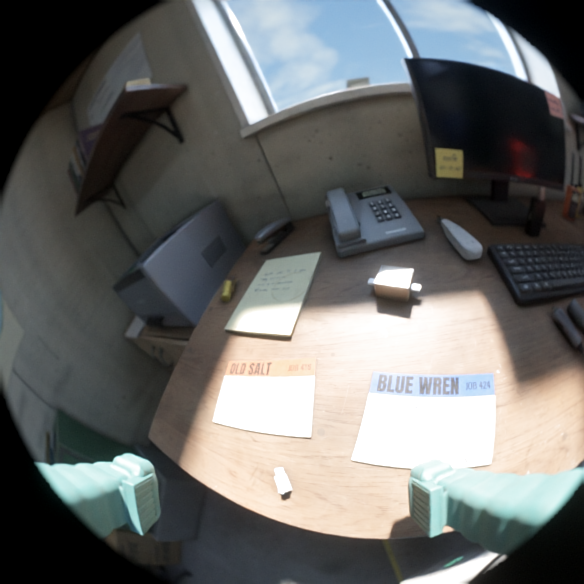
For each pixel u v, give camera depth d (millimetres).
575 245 132
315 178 530
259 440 183
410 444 134
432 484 55
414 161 430
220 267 586
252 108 415
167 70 200
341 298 312
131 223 726
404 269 270
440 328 214
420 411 155
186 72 235
